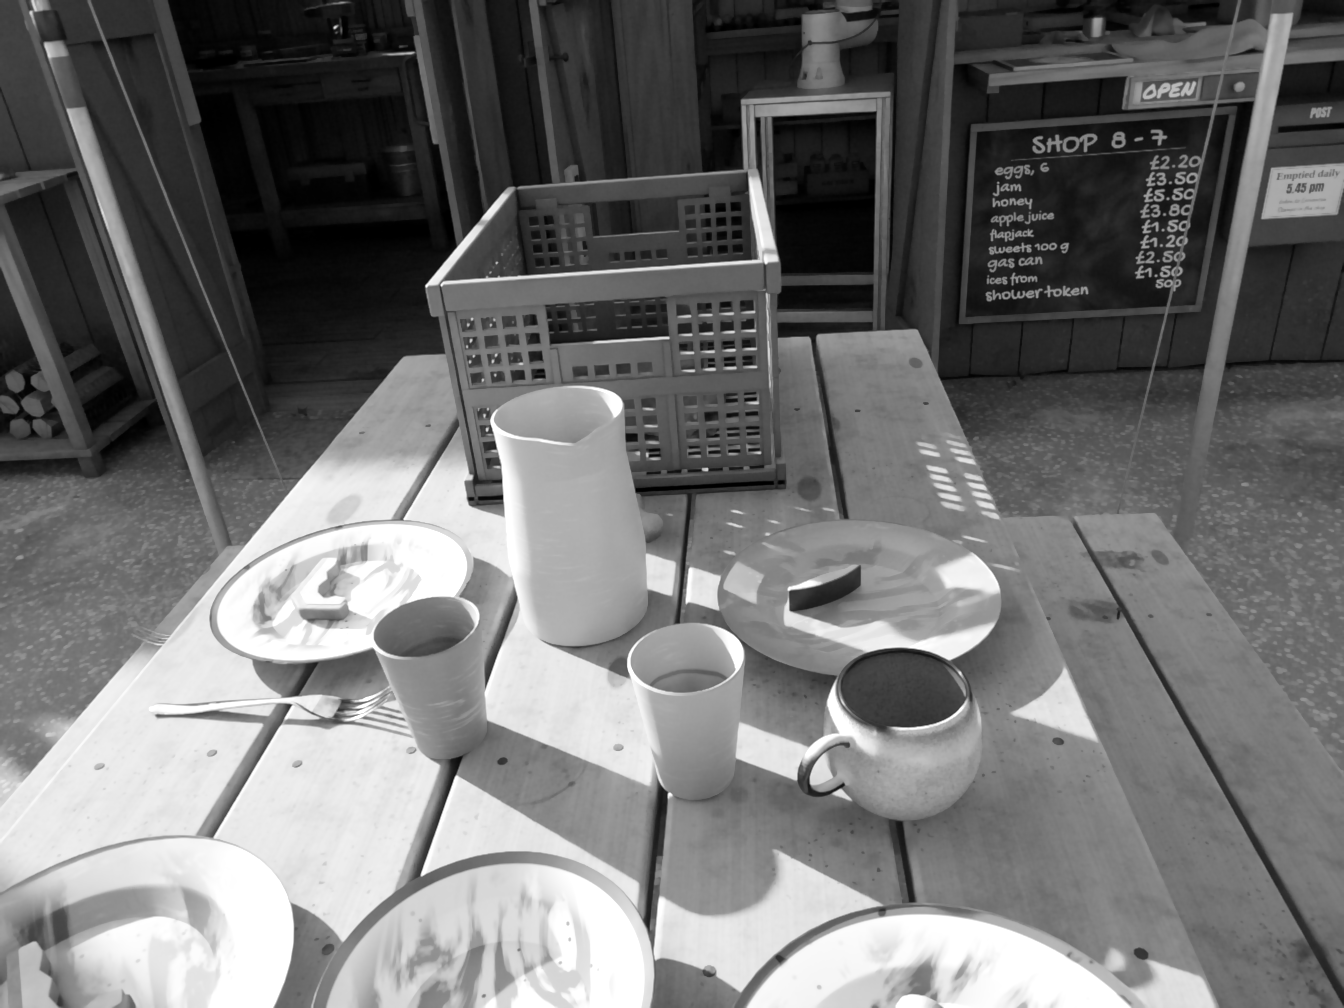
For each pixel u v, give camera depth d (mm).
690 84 3681
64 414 2857
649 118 3747
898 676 645
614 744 694
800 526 892
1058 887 564
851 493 981
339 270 4843
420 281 4561
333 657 774
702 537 930
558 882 560
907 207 2606
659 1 3557
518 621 834
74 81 1478
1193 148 2714
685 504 992
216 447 3019
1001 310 2961
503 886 564
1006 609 796
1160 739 1075
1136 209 2799
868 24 3156
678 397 965
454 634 708
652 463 1000
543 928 554
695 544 920
